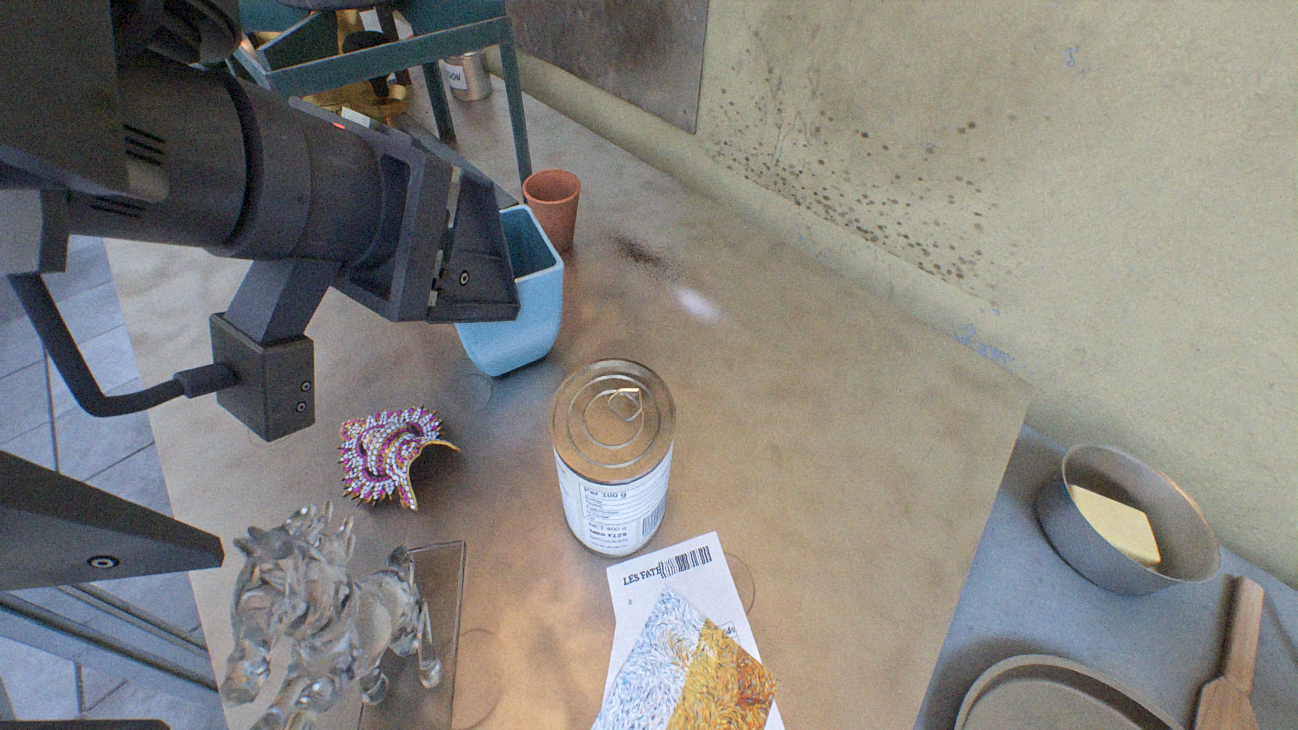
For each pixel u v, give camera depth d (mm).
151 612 1017
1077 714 295
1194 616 335
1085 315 389
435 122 677
